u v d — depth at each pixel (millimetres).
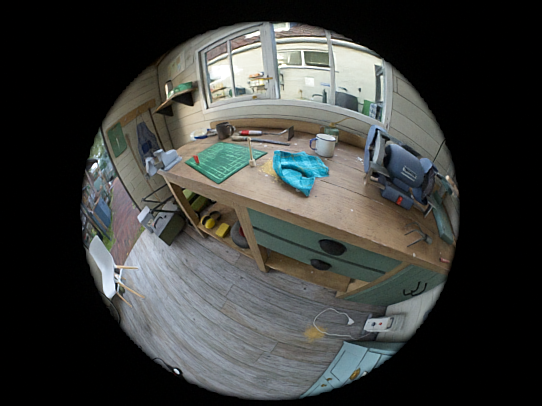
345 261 444
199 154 618
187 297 901
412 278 256
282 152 466
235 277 1062
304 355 541
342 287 736
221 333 705
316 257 504
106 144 395
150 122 921
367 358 178
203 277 1051
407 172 239
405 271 267
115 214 1791
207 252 1221
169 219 1152
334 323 709
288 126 738
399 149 236
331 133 538
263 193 386
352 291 633
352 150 570
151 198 1429
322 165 448
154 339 427
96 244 376
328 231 322
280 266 895
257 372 429
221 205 1294
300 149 555
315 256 502
